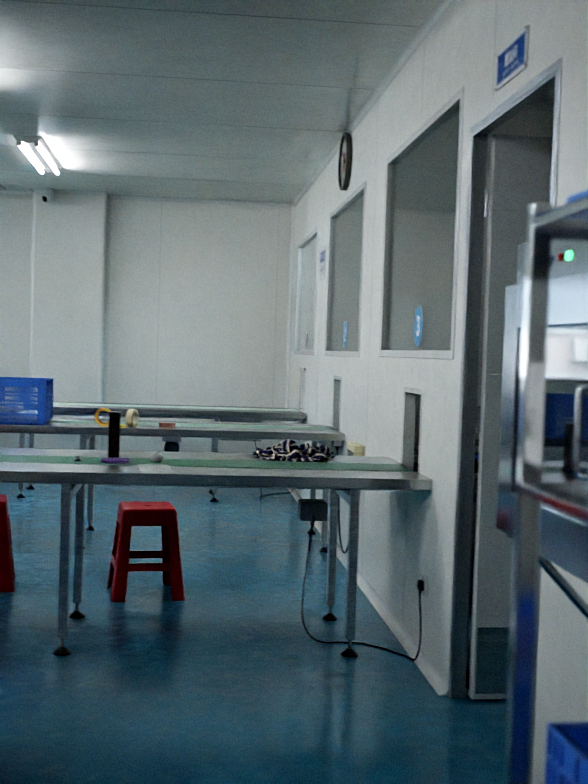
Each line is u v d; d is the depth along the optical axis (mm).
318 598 5556
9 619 4926
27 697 3849
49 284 10136
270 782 3162
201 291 10468
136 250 10390
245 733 3560
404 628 4856
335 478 4362
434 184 6042
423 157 6029
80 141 7674
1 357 10305
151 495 9221
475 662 3961
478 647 3959
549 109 6088
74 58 5458
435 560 4310
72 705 3779
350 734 3583
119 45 5196
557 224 1521
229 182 9321
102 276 10185
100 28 4928
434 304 6070
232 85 5906
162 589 5643
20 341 10316
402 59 5234
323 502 4746
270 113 6568
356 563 4497
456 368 4067
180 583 5408
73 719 3638
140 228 10386
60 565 4376
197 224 10438
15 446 10352
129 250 10384
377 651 4598
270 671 4259
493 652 3968
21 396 6592
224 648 4566
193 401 10504
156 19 4765
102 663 4291
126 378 10430
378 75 5592
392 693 4033
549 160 3920
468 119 4000
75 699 3844
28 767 3213
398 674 4276
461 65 4128
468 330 3940
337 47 5106
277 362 10570
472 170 3918
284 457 4997
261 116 6660
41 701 3810
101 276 10182
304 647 4623
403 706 3888
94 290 10179
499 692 3978
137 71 5674
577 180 2855
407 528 4858
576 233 1524
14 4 4621
